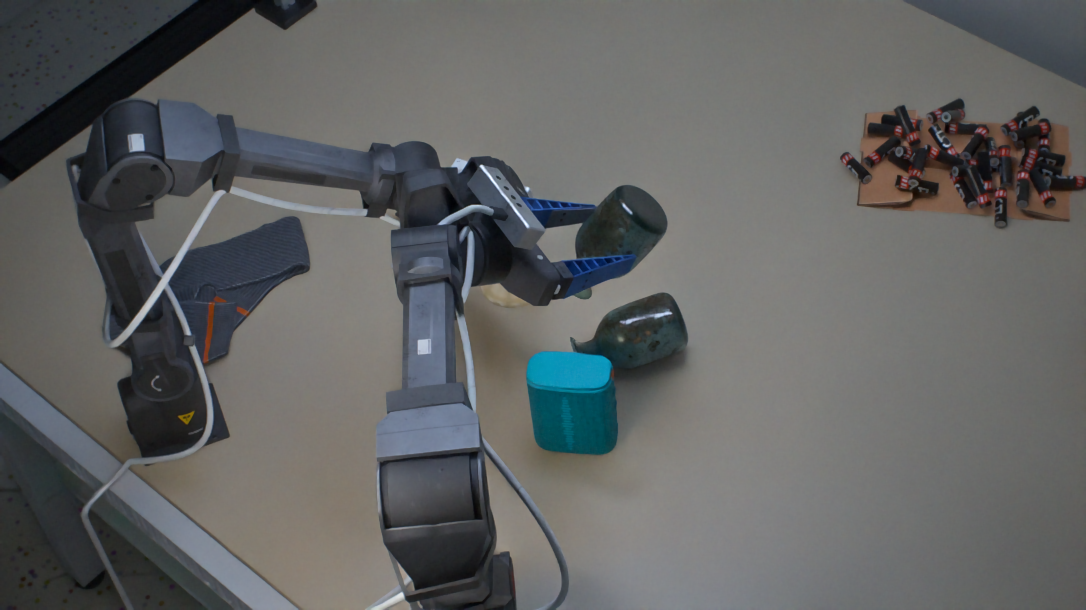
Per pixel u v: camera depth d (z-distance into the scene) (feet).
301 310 6.663
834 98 7.188
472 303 6.628
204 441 6.089
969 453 6.051
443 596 4.774
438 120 7.264
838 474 6.033
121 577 8.695
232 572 5.961
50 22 11.403
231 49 7.629
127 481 6.229
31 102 10.931
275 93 7.433
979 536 5.841
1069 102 7.083
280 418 6.347
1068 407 6.145
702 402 6.265
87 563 8.523
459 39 7.570
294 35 7.659
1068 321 6.383
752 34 7.465
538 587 5.832
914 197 6.803
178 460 6.260
